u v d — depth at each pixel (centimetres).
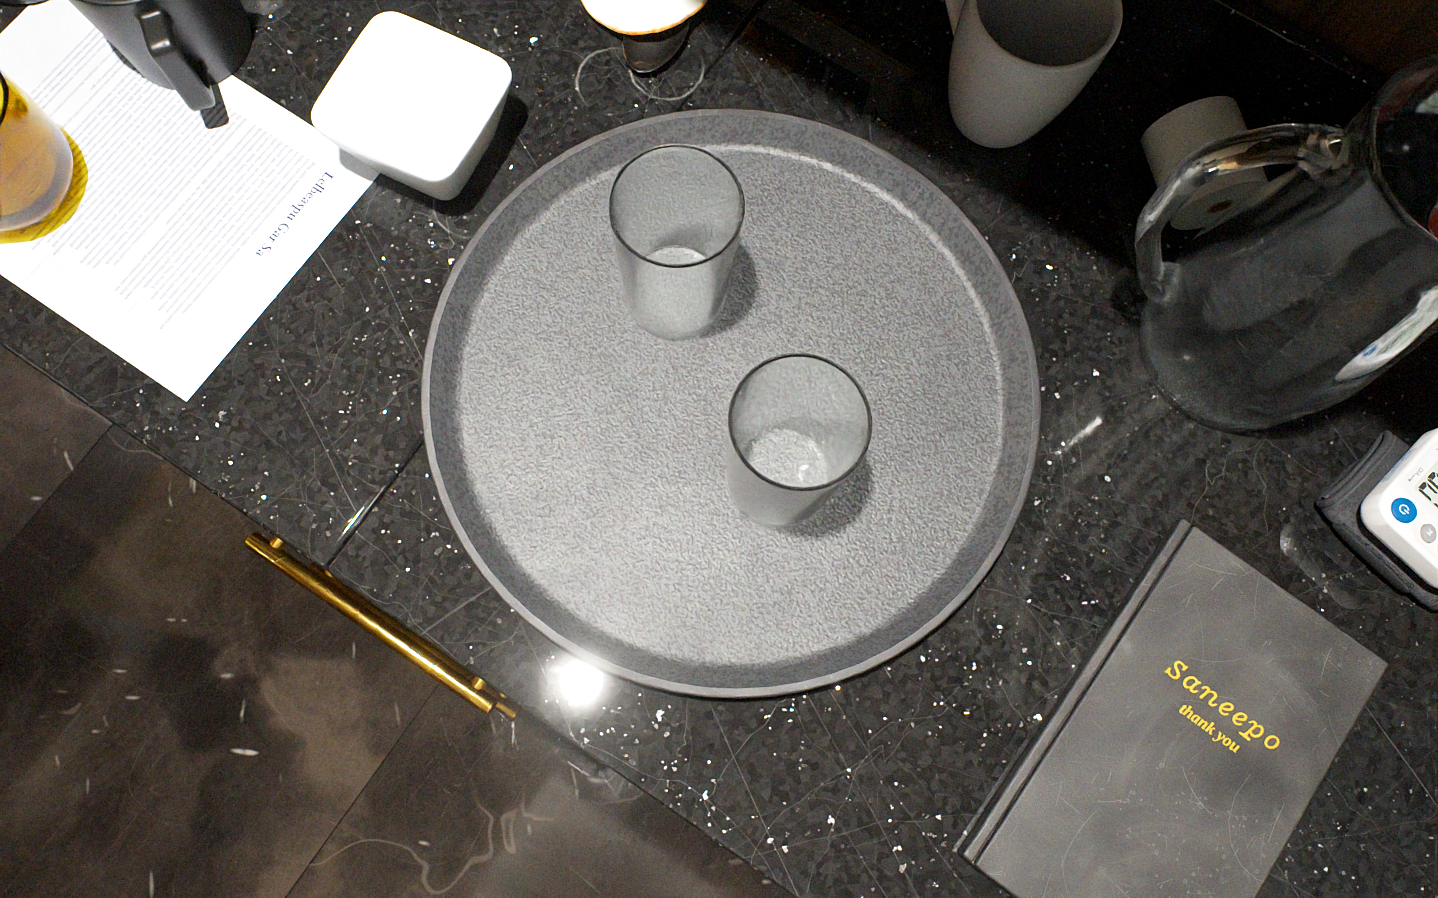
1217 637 58.9
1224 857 55.8
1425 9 56.5
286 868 138.6
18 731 141.8
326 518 60.0
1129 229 66.6
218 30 63.5
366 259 64.2
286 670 145.1
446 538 60.0
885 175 65.6
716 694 56.3
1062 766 56.8
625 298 63.7
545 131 66.9
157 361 62.0
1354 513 59.9
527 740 143.8
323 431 61.3
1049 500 61.8
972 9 58.4
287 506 60.1
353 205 65.1
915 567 60.1
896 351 63.5
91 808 139.6
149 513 150.0
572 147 64.5
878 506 60.9
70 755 141.2
